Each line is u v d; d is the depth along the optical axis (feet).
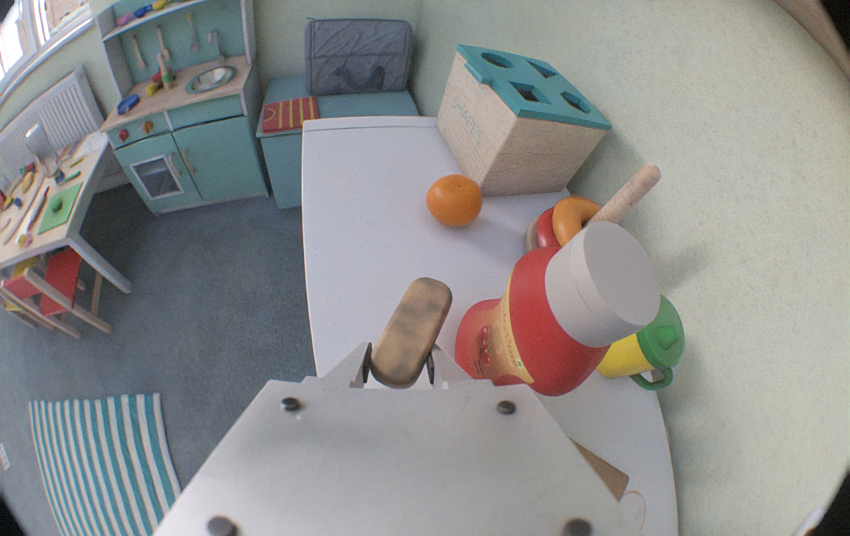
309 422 0.236
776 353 0.416
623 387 0.889
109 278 2.301
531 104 0.840
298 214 3.838
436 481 0.176
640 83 0.855
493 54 1.039
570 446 0.201
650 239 0.994
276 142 2.782
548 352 0.414
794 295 0.363
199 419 2.332
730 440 0.528
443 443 0.221
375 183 1.117
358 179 1.111
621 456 0.750
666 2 0.549
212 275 3.160
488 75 0.888
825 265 0.229
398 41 2.720
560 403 0.827
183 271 3.078
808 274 0.305
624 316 0.310
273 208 3.806
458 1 2.040
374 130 1.279
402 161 1.206
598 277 0.330
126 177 3.334
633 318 0.312
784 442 0.265
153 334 2.597
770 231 0.458
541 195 1.286
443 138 1.342
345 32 2.477
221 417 2.424
